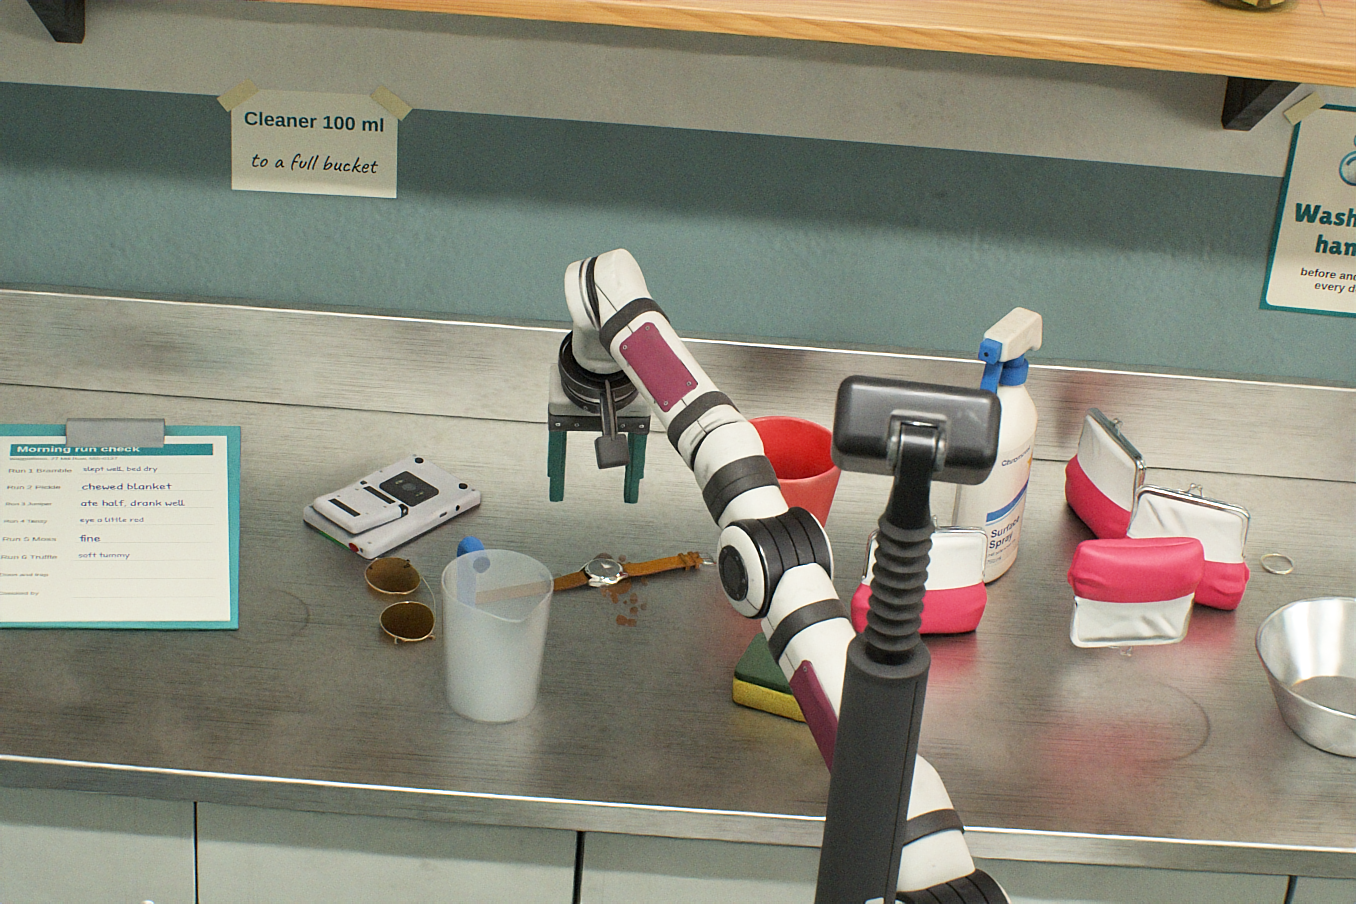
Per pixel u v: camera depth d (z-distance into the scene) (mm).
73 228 2856
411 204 2838
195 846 2519
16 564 2660
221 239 2860
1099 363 2900
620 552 2756
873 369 2894
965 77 2764
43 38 2759
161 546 2701
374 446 2875
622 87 2775
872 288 2873
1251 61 2488
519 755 2497
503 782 2466
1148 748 2564
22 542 2689
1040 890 2517
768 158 2808
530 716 2542
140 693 2528
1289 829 2483
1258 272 2856
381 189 2830
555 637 2639
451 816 2461
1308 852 2466
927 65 2759
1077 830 2465
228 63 2770
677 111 2786
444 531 2764
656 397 2331
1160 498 2717
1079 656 2671
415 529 2743
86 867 2525
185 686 2541
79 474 2788
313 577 2688
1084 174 2810
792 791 2483
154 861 2520
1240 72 2494
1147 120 2781
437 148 2809
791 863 2507
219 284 2884
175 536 2716
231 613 2626
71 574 2654
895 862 1997
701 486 2295
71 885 2535
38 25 2753
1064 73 2759
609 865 2511
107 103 2791
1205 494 2910
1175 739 2578
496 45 2757
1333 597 2660
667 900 2529
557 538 2768
